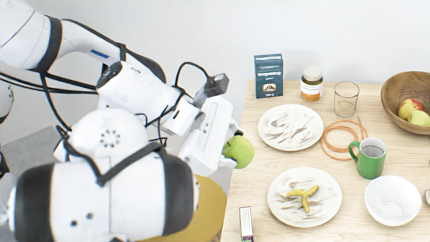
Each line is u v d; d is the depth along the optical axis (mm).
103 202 641
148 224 670
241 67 1822
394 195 1460
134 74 1056
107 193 645
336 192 1455
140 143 748
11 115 1894
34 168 649
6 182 1342
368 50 1810
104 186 647
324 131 1639
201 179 1827
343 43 1785
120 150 721
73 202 629
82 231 632
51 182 632
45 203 617
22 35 967
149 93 1062
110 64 1163
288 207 1411
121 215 650
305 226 1355
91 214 634
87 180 645
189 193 694
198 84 1857
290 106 1701
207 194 1780
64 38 1035
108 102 1071
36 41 984
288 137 1609
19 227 613
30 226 612
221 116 1197
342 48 1798
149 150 720
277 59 1674
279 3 1674
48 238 616
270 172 1505
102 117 732
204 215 1715
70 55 1749
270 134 1609
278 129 1631
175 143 2029
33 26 982
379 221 1358
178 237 1644
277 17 1706
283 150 1575
